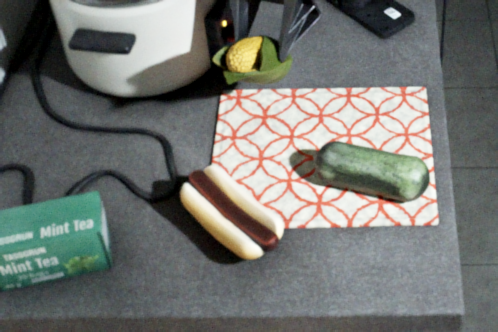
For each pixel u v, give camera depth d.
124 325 1.002
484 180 2.333
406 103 1.240
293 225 1.082
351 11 1.377
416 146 1.181
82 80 1.241
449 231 1.084
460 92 2.575
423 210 1.102
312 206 1.104
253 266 1.042
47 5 1.323
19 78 1.269
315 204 1.106
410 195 1.085
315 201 1.109
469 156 2.394
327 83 1.273
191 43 1.205
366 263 1.048
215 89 1.260
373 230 1.084
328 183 1.114
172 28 1.168
